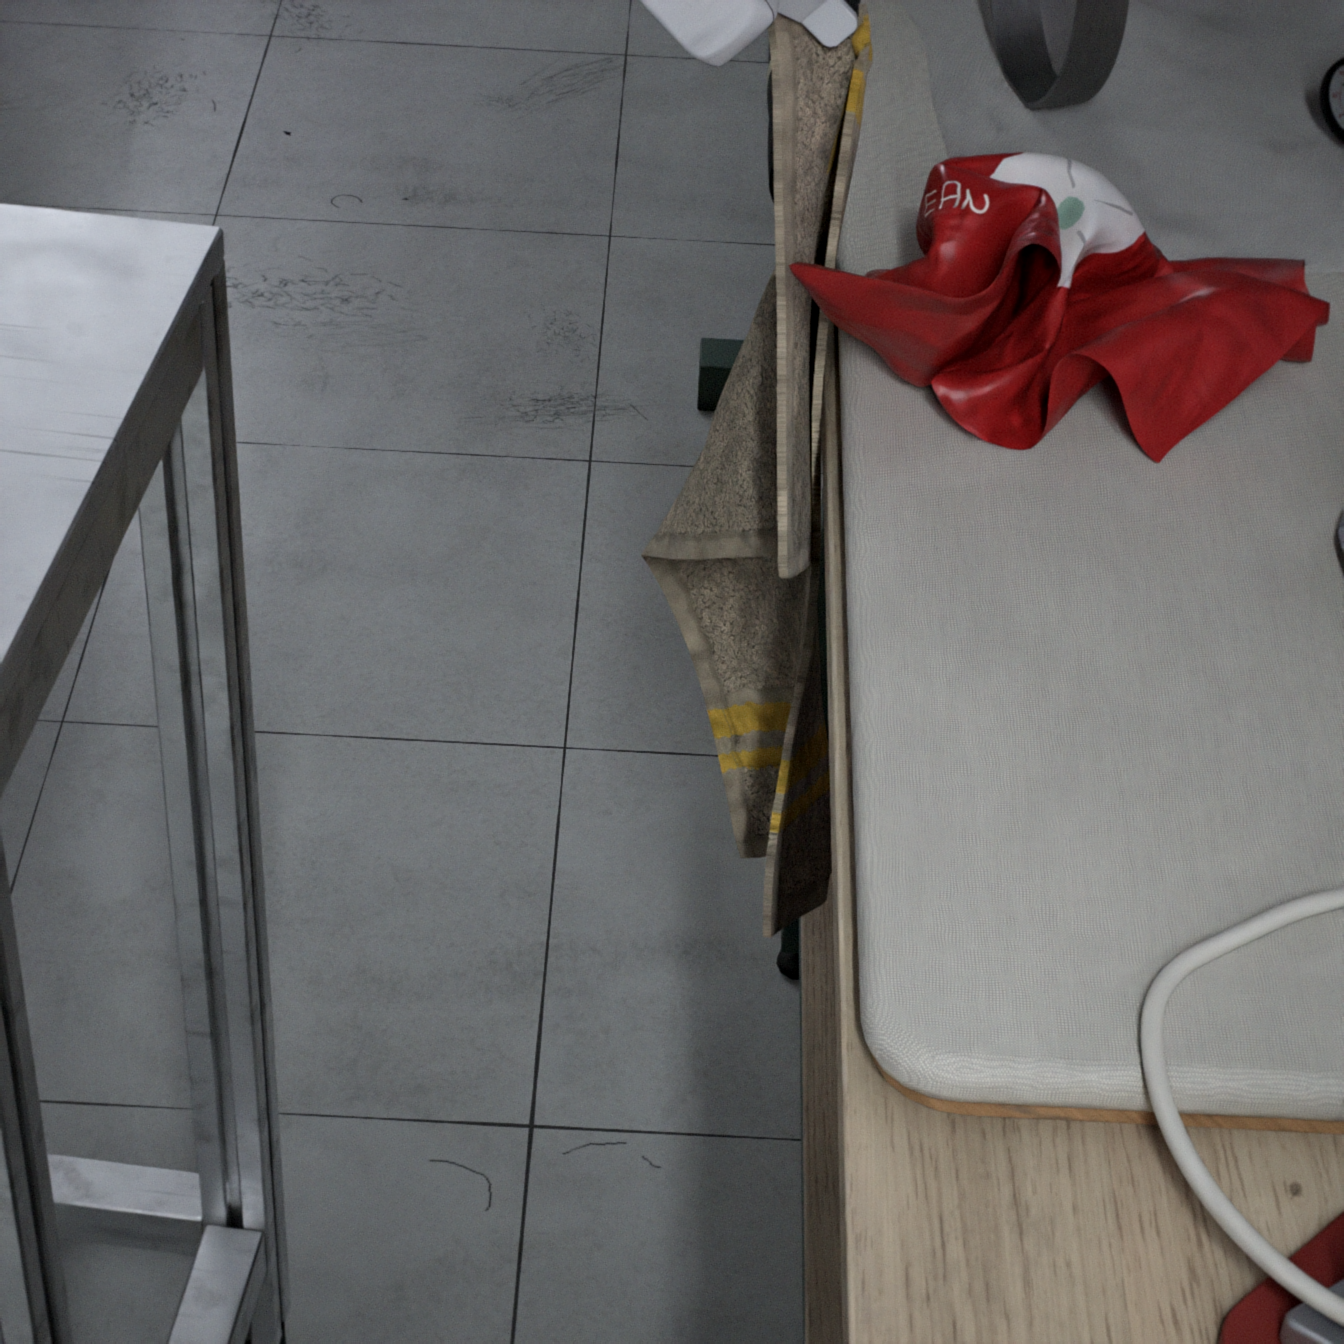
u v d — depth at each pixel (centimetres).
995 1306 84.3
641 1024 202.7
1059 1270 85.4
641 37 322.7
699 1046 201.3
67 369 120.7
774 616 144.0
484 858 215.4
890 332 113.5
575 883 213.7
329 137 301.3
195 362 129.1
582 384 266.6
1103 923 93.6
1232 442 116.1
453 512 249.9
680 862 216.1
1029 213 114.9
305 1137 193.1
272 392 263.2
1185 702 102.8
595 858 216.0
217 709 143.7
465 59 316.6
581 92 311.7
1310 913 93.5
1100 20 130.6
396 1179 190.6
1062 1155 89.0
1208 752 100.7
